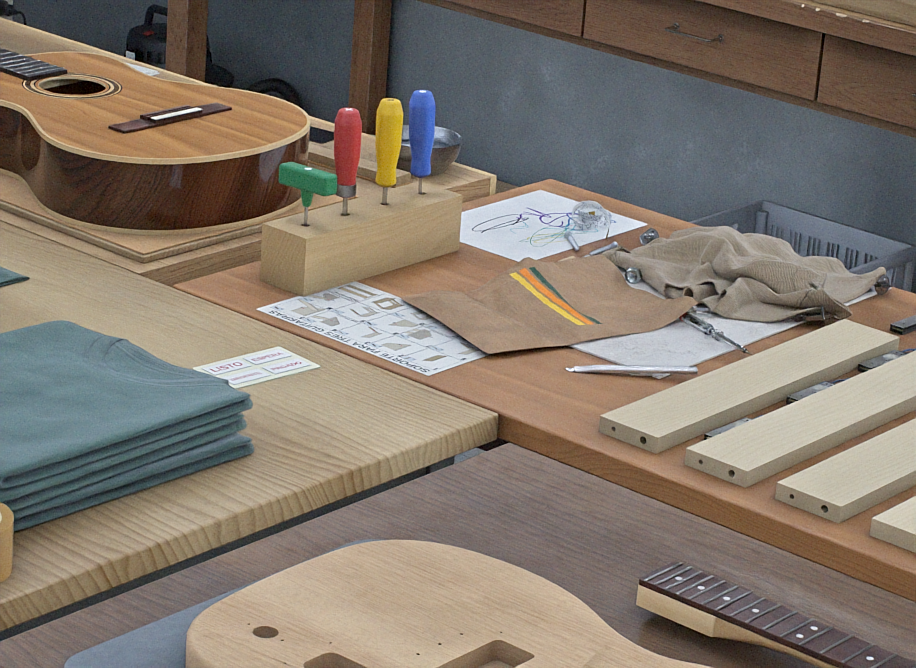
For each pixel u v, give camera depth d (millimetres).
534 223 3393
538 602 2260
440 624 2207
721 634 2297
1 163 3372
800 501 2607
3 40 4038
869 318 3152
